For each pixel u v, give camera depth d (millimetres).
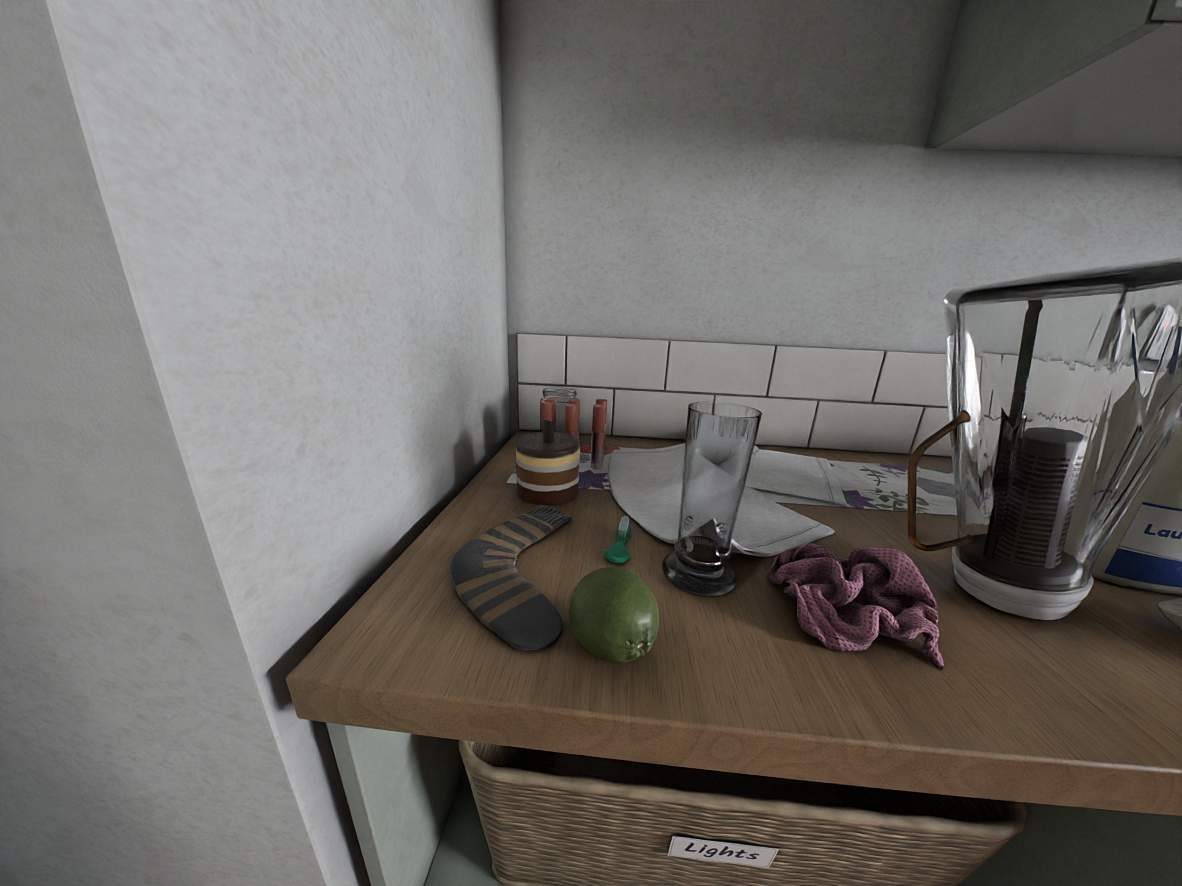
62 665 274
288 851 328
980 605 351
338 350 315
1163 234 627
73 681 279
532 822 389
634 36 608
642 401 787
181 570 233
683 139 647
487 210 622
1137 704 258
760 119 628
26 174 166
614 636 251
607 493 550
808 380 745
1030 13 455
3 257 179
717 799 342
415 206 413
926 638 286
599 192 683
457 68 484
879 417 756
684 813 353
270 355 254
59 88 154
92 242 173
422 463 468
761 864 377
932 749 228
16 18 147
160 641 255
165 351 194
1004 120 525
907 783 237
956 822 330
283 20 243
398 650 281
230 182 219
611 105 640
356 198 323
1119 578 381
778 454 726
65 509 226
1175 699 262
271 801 305
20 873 399
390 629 299
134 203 176
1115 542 378
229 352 227
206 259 210
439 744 477
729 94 621
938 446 764
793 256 688
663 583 366
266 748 283
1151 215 620
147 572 236
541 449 486
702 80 619
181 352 201
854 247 675
